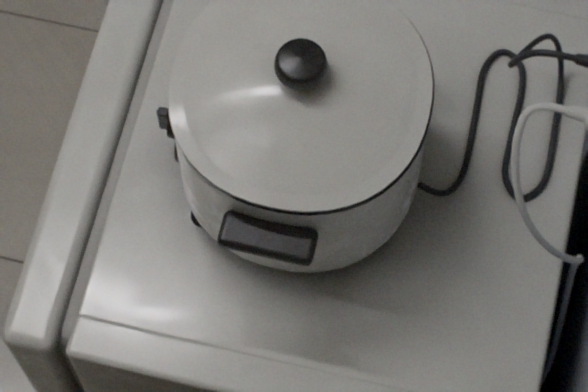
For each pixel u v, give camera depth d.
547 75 1.445
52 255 1.381
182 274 1.370
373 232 1.296
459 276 1.368
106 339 1.346
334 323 1.352
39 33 2.424
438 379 1.332
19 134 2.356
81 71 2.398
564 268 1.772
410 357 1.340
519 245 1.379
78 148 1.421
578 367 1.414
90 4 2.444
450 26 1.465
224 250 1.378
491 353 1.341
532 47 1.335
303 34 1.240
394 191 1.242
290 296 1.362
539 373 1.334
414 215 1.391
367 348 1.343
